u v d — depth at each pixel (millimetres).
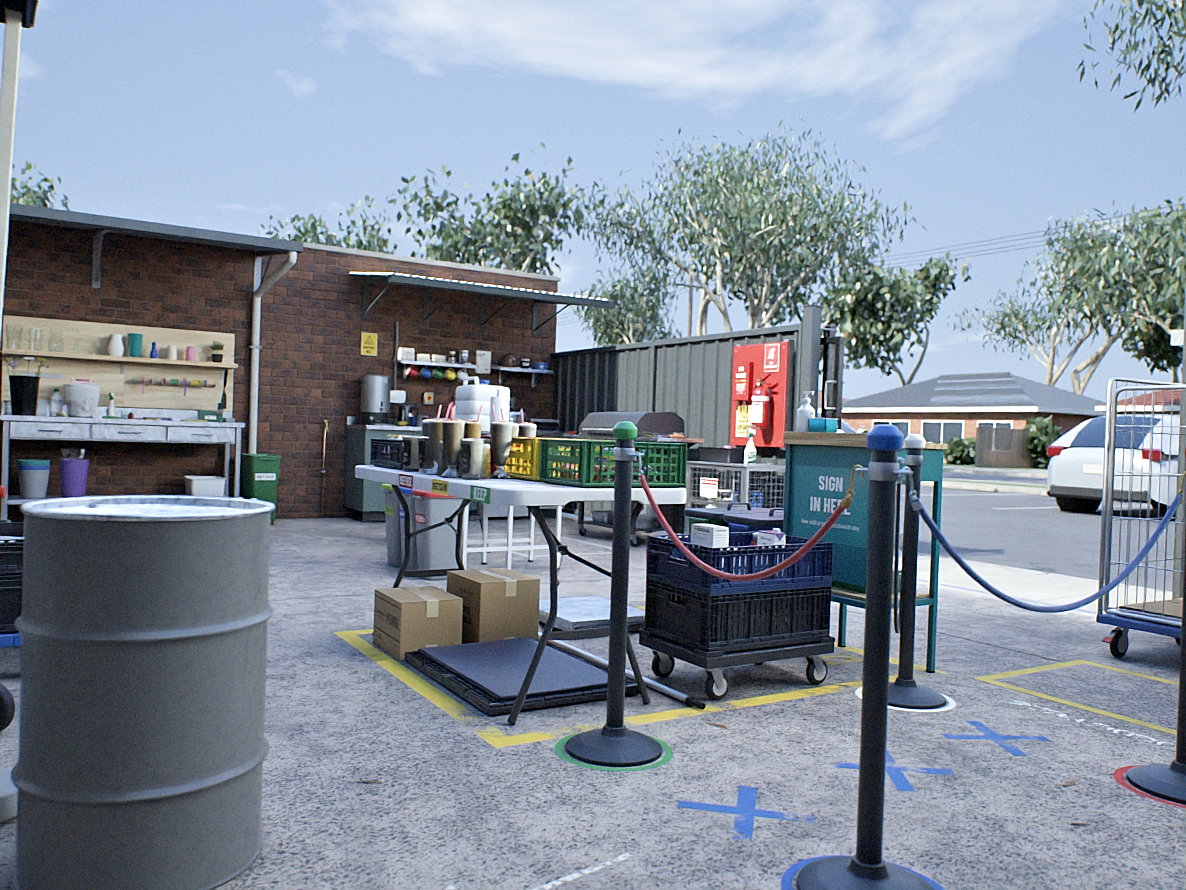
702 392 8005
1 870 1844
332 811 2180
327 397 9002
